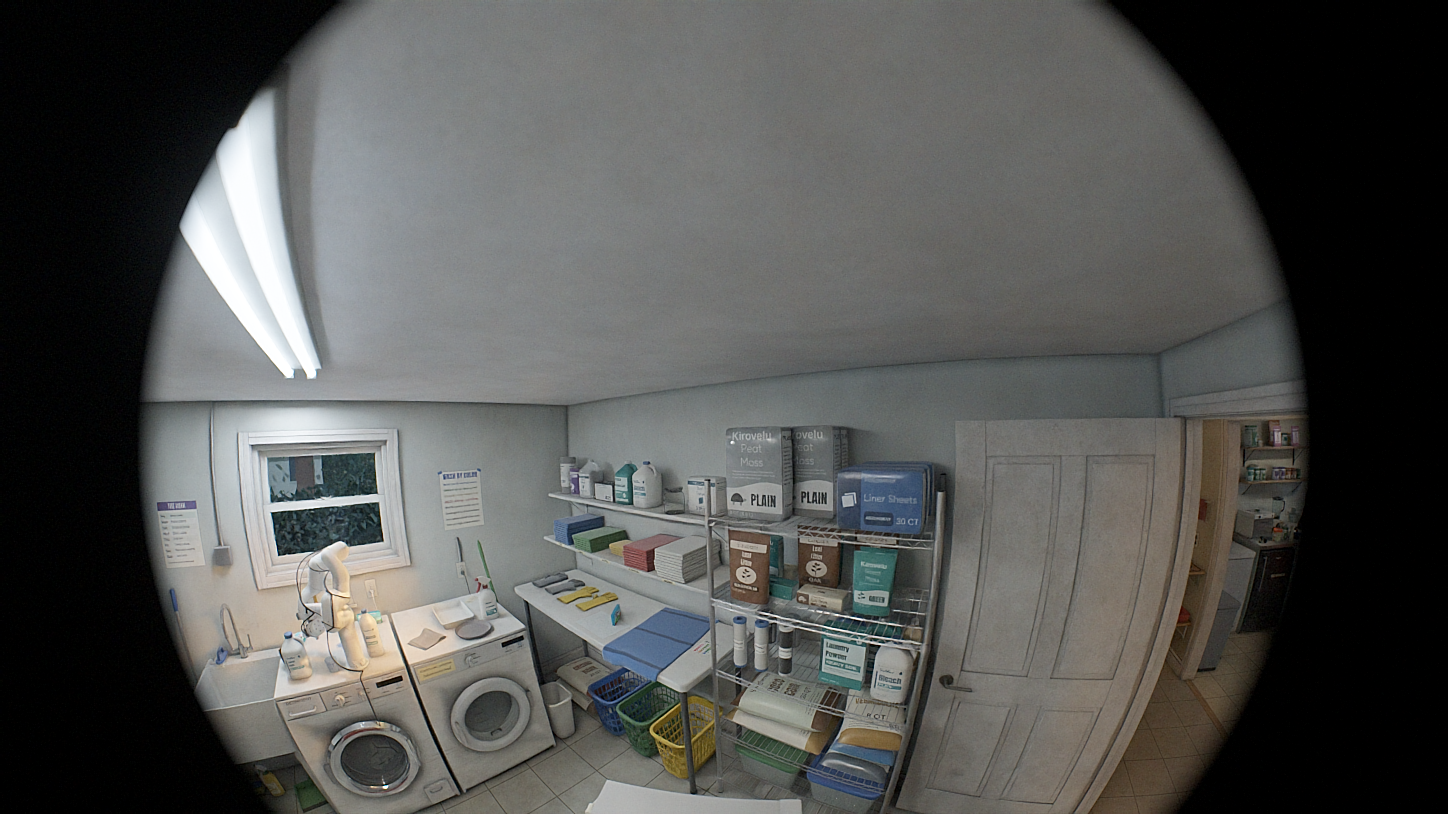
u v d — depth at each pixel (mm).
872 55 169
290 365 622
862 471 1152
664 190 359
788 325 925
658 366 1447
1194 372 586
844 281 628
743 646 1487
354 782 733
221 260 154
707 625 1978
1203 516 1306
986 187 301
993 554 1118
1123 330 660
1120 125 139
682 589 2219
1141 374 854
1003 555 1096
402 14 80
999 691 1051
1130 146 154
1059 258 412
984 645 1113
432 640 1402
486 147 239
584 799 1381
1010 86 159
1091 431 902
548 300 660
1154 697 1156
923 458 1414
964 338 970
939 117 218
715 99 227
